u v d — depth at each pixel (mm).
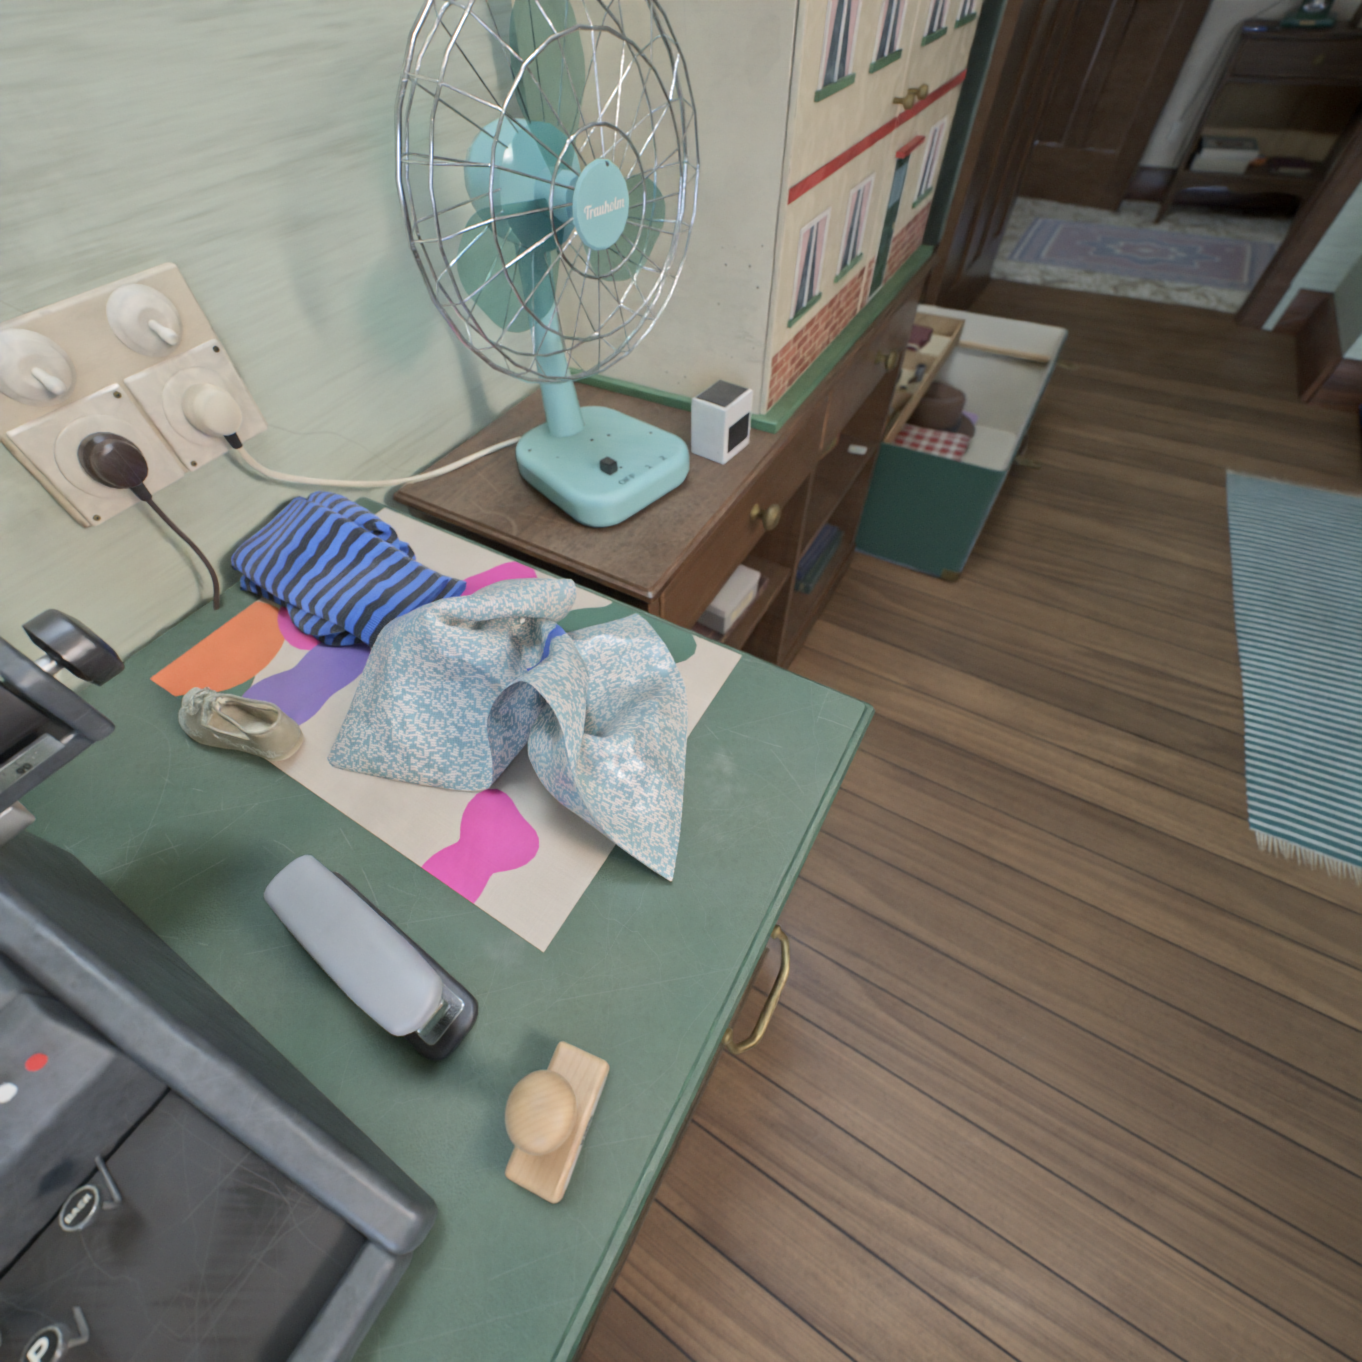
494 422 814
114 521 527
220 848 429
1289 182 2871
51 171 419
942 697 1396
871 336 929
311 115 535
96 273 458
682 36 547
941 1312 794
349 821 437
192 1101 264
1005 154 2112
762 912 384
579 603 563
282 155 528
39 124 407
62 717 289
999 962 1048
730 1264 831
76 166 428
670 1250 843
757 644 1348
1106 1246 825
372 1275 260
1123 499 1805
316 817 441
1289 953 1035
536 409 830
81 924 299
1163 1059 951
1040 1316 788
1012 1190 865
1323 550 1625
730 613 998
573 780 357
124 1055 267
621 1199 302
